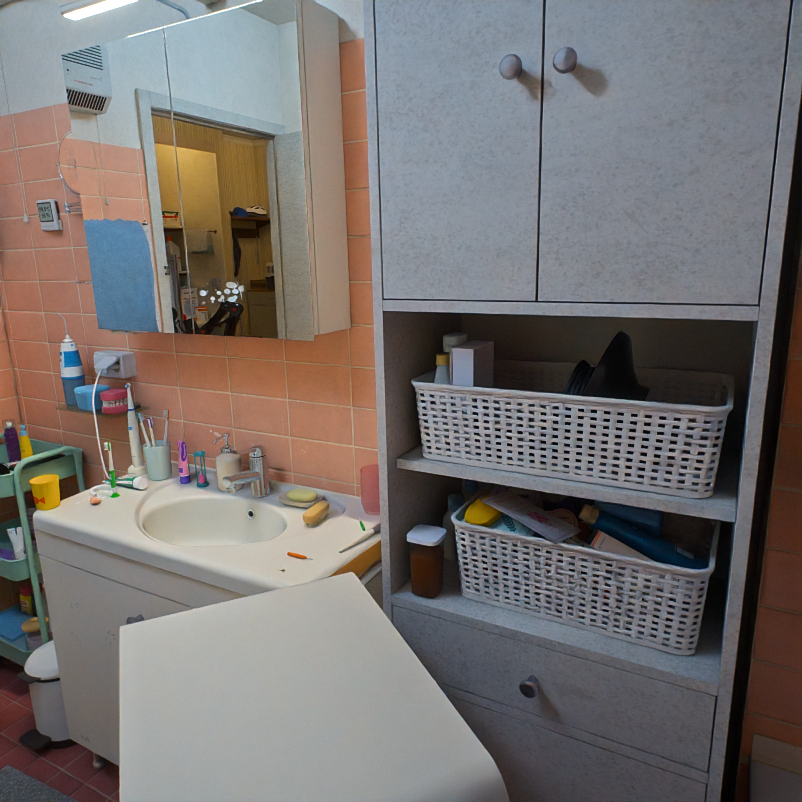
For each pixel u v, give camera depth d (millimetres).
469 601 1112
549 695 1022
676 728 929
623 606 972
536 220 869
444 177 920
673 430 881
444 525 1250
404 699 765
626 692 956
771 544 993
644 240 808
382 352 1035
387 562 1124
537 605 1058
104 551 1444
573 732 1015
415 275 977
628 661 943
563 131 827
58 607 1612
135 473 1795
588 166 822
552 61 815
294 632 906
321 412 1596
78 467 2055
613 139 800
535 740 1054
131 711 756
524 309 904
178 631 915
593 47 789
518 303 906
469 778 652
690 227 780
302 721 733
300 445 1655
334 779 651
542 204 860
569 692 1003
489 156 881
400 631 1146
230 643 884
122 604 1469
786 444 953
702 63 737
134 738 713
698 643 979
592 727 997
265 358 1649
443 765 665
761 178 734
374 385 1501
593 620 1027
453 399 1036
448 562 1253
